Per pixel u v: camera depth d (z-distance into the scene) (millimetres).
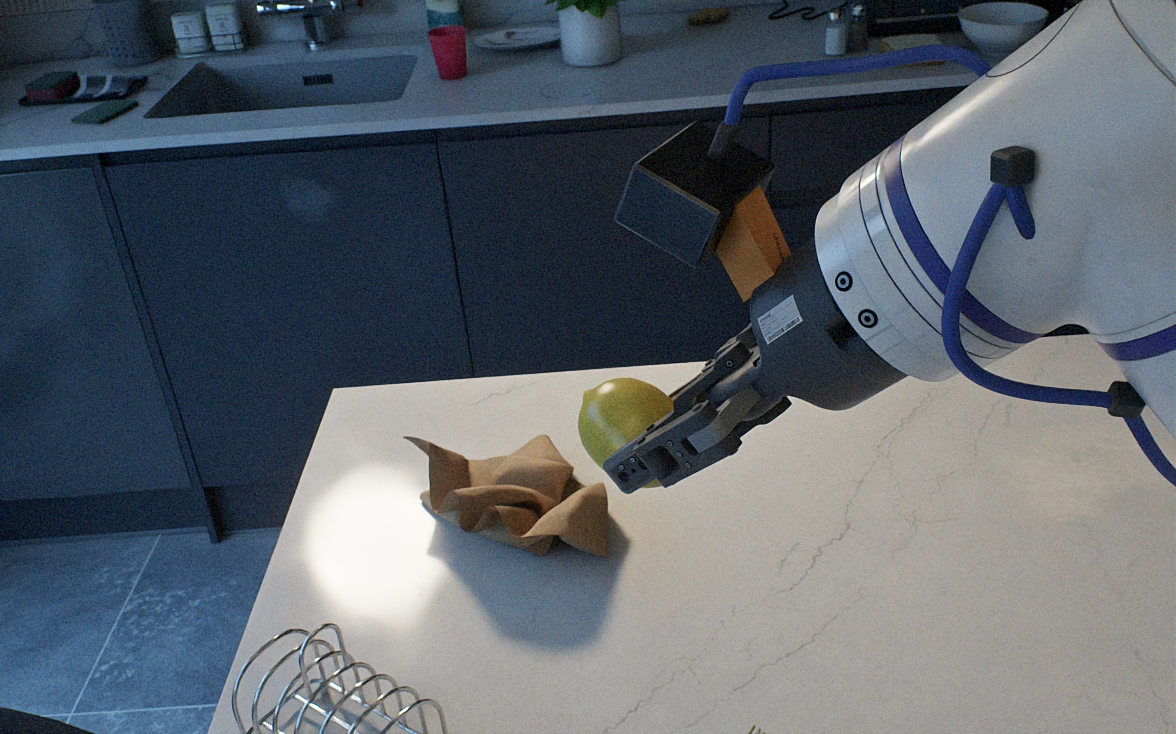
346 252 2178
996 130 420
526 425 1157
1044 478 1024
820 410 1142
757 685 841
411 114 2050
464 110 2049
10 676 2215
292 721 846
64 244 2161
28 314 2233
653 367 1237
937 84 2016
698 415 508
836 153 2096
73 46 2554
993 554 944
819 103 2066
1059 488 1010
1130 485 1007
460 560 985
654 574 951
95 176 2093
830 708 818
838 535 977
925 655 855
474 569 974
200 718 2088
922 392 1157
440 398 1215
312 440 2390
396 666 885
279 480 2439
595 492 993
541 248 2180
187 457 2403
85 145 2045
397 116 2046
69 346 2269
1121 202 398
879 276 456
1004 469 1039
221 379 2313
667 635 890
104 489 2442
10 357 2279
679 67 2176
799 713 816
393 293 2223
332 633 921
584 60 2217
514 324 2261
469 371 2314
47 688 2181
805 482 1043
